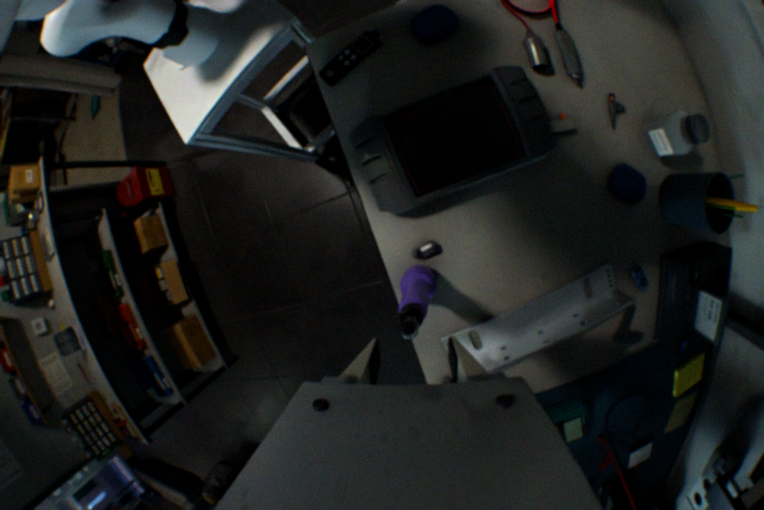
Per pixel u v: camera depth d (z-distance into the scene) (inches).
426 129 11.55
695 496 7.45
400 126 11.76
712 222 7.65
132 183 50.03
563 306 12.90
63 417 27.31
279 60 47.64
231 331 64.90
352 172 14.12
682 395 11.65
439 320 14.80
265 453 2.55
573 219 12.10
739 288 8.40
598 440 14.02
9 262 23.00
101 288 45.80
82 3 6.45
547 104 11.18
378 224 14.41
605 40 9.28
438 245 13.97
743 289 7.99
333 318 56.96
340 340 57.80
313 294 56.76
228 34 18.41
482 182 12.83
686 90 8.26
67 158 74.82
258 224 56.23
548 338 12.22
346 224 52.01
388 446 2.71
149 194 52.05
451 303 14.46
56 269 29.42
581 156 11.33
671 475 12.81
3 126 37.80
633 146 10.36
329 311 56.80
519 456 2.21
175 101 20.95
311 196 52.34
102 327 43.04
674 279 9.64
